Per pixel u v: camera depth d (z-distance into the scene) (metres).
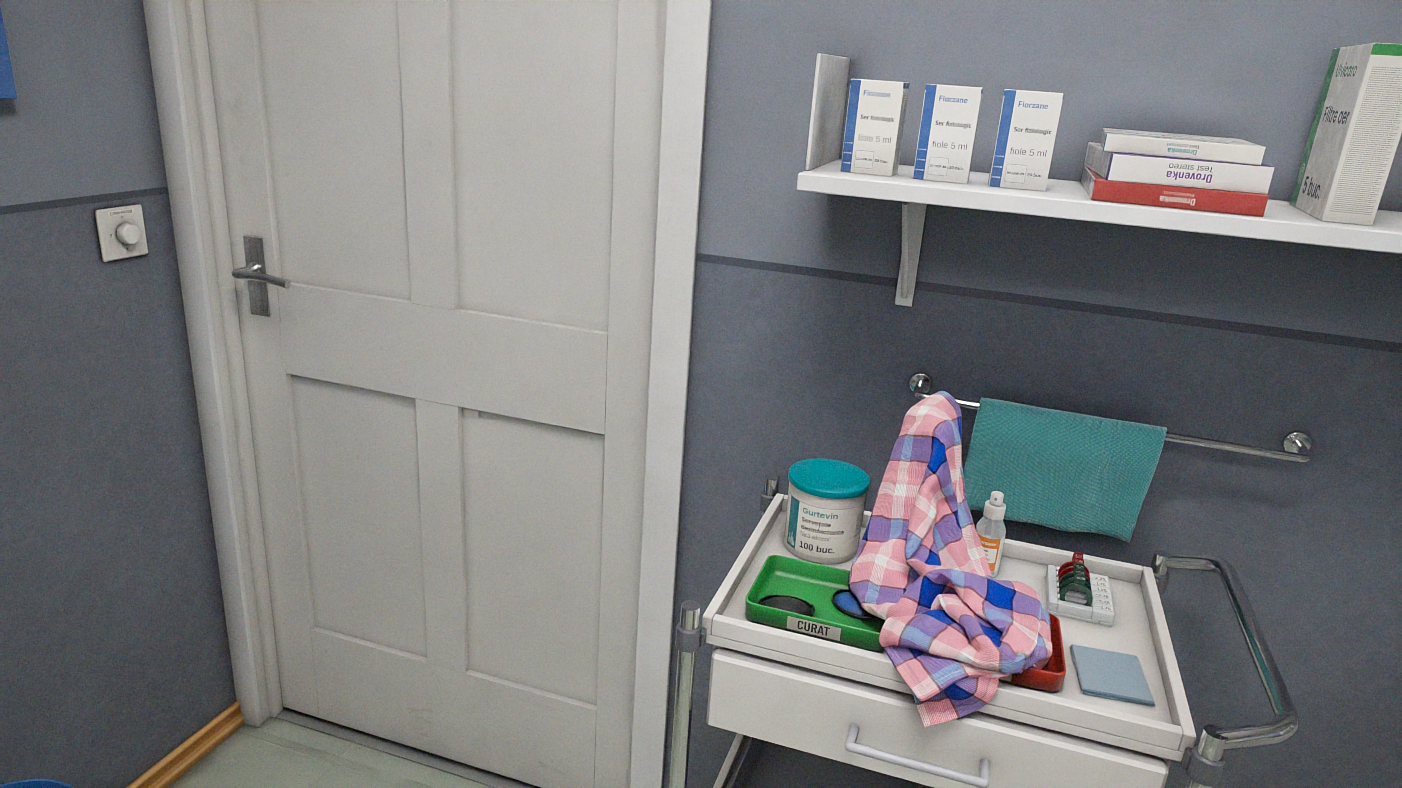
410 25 1.468
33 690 1.552
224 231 1.699
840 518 1.196
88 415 1.563
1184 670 1.332
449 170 1.526
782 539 1.277
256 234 1.694
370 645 1.937
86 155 1.483
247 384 1.815
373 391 1.738
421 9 1.453
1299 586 1.245
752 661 1.041
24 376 1.447
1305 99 1.074
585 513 1.670
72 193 1.471
